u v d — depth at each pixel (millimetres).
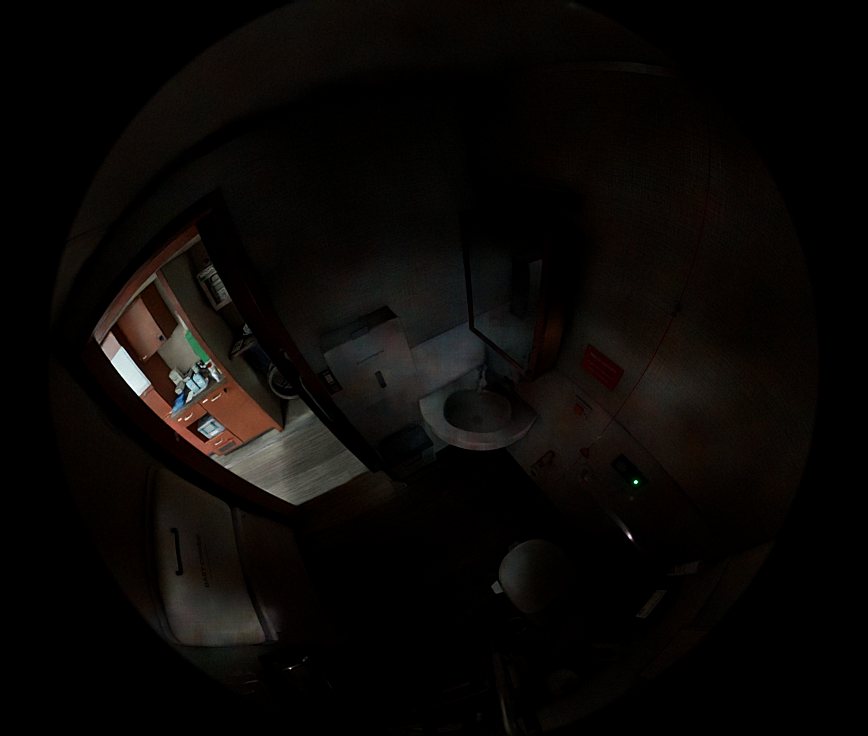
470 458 1825
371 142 496
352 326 820
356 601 1075
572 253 540
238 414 1844
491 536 1367
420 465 1431
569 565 798
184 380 1613
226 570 501
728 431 253
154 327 1095
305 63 137
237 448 2099
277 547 1094
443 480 1730
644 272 397
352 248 691
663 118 118
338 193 559
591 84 180
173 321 1374
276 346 860
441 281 944
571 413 893
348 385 850
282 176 439
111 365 349
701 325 297
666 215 270
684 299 321
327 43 99
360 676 375
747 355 185
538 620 636
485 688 267
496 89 373
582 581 730
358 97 370
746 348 186
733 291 188
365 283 789
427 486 1713
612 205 380
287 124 339
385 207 659
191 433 1591
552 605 664
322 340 795
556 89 256
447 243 851
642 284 417
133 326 912
